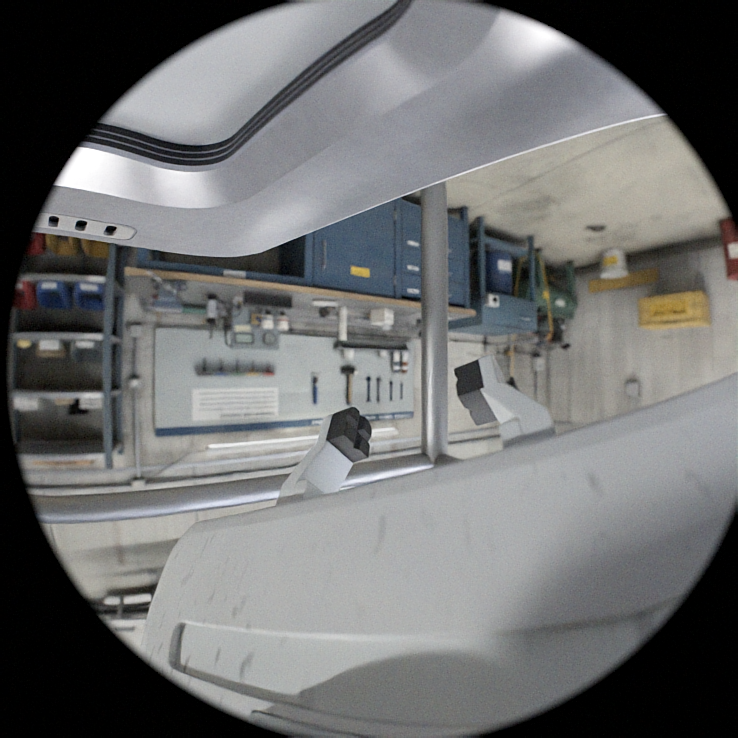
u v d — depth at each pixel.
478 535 0.066
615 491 0.057
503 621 0.052
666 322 2.761
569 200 2.419
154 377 2.113
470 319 2.855
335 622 0.068
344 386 2.821
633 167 1.895
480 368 0.113
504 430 0.089
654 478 0.054
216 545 0.108
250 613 0.081
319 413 2.702
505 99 0.070
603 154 1.813
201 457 2.261
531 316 3.094
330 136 0.084
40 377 1.741
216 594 0.092
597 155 1.832
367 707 0.054
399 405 3.115
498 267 3.101
